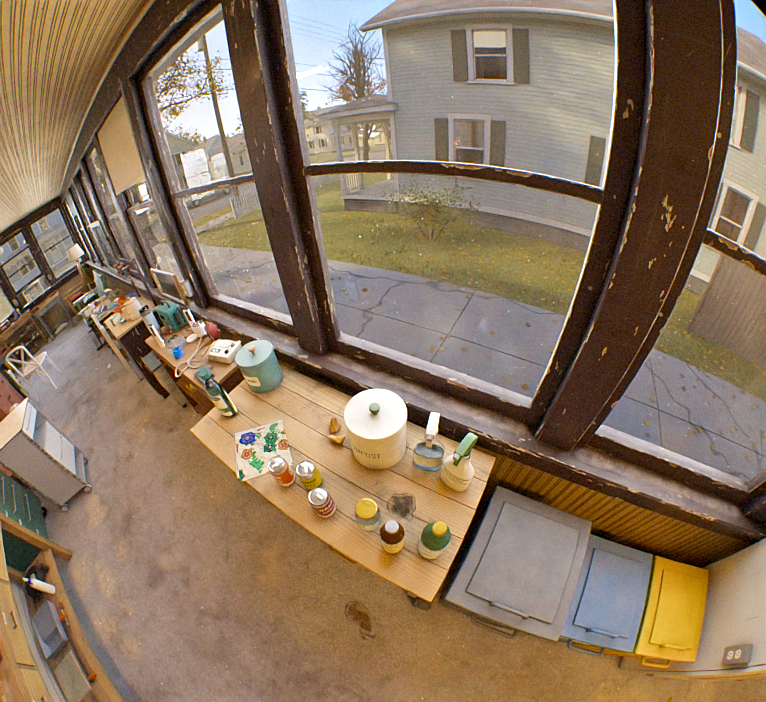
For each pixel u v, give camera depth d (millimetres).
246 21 417
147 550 1414
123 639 924
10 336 3319
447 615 1138
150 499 1703
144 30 484
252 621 1154
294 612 1204
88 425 2263
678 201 289
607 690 577
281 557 1442
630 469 715
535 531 810
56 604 810
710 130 168
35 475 1268
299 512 862
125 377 2777
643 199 335
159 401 2446
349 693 866
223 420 1163
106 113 971
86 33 334
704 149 197
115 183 1471
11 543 880
